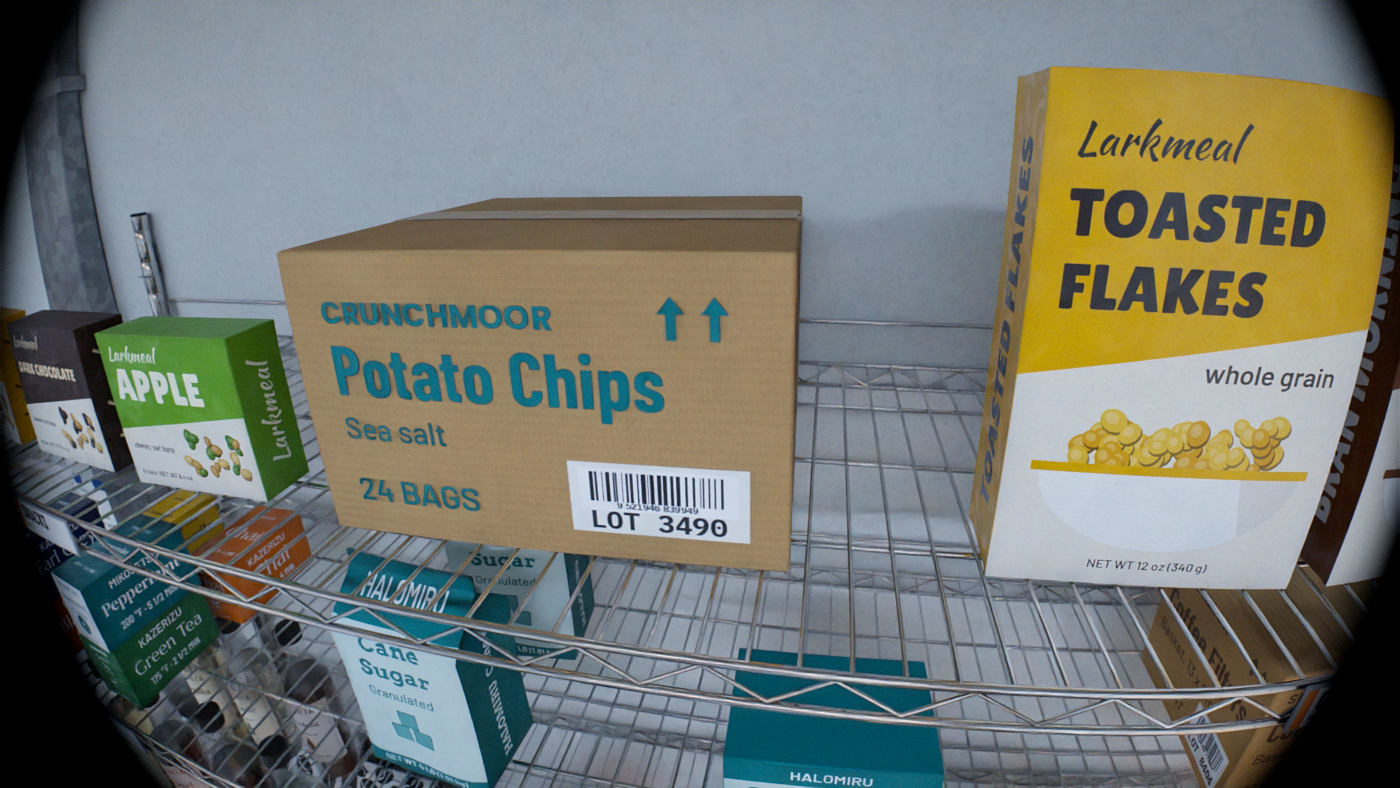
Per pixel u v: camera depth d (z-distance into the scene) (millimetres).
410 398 377
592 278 337
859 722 455
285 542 770
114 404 482
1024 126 330
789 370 336
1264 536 320
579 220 452
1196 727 276
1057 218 300
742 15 637
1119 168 286
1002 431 351
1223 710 459
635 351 346
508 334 354
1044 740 846
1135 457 324
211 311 894
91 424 471
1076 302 309
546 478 380
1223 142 271
